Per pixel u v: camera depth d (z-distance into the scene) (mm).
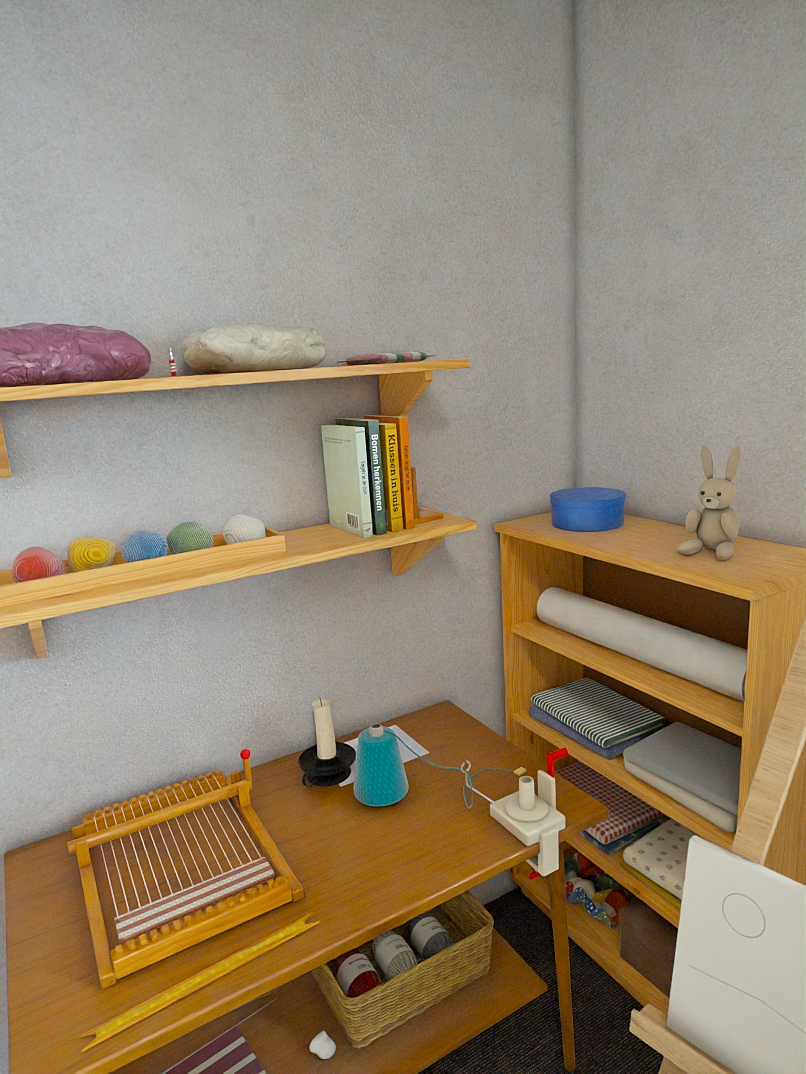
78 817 1481
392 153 1571
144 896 1264
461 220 1690
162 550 1302
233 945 1141
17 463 1306
